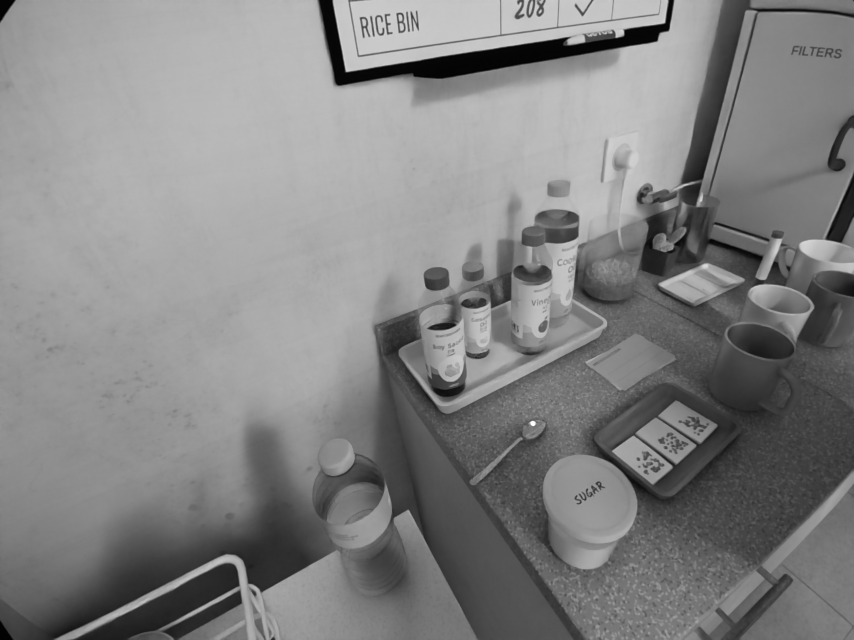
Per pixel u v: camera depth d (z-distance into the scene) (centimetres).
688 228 84.8
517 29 58.6
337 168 56.7
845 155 67.5
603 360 67.1
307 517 87.2
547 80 66.1
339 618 41.5
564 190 62.1
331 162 55.9
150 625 79.8
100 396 55.3
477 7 54.6
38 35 37.1
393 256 67.6
